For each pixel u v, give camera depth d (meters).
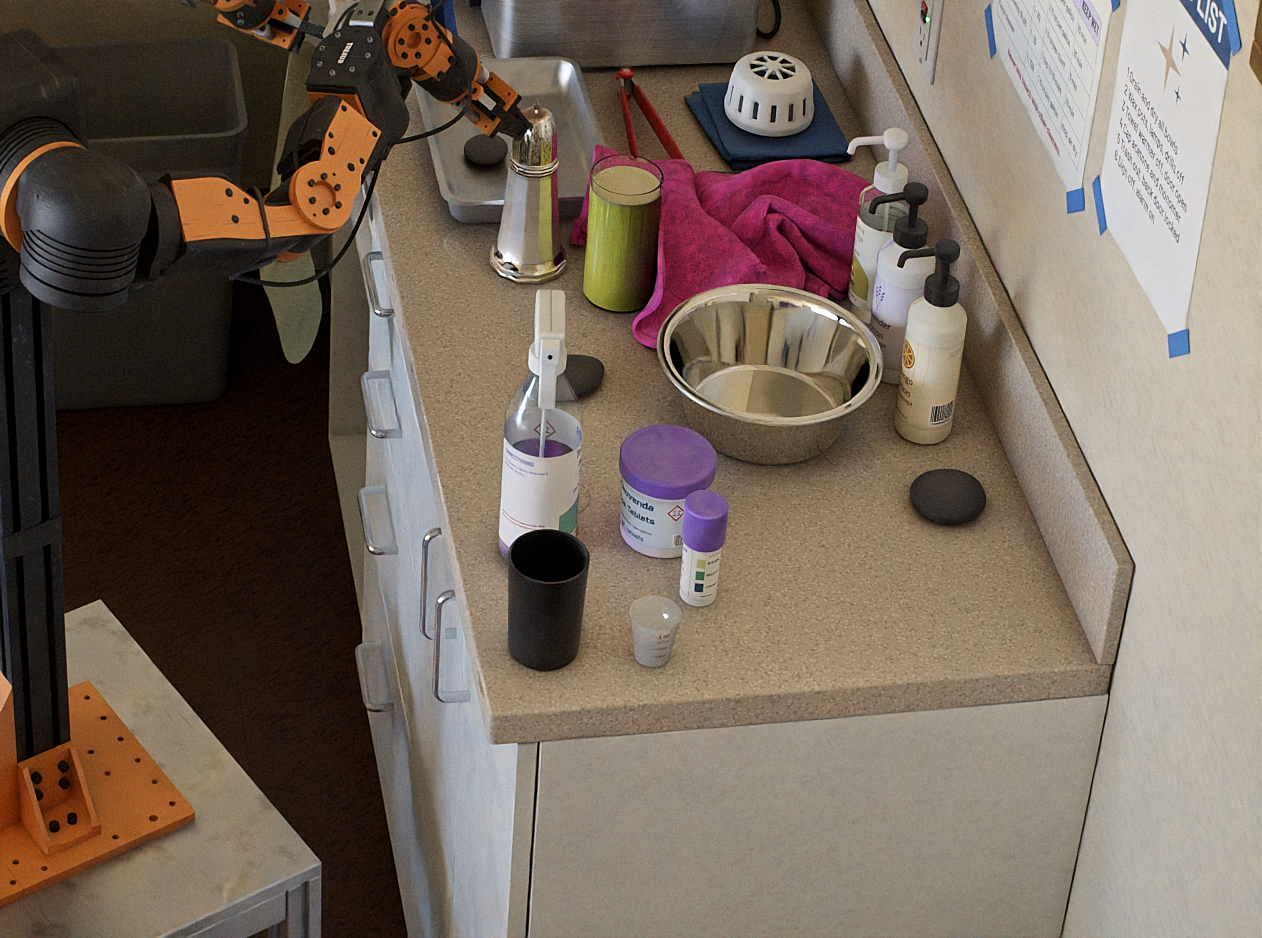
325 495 4.264
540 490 2.663
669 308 3.015
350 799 3.811
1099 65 2.637
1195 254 2.447
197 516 4.208
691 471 2.709
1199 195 2.431
